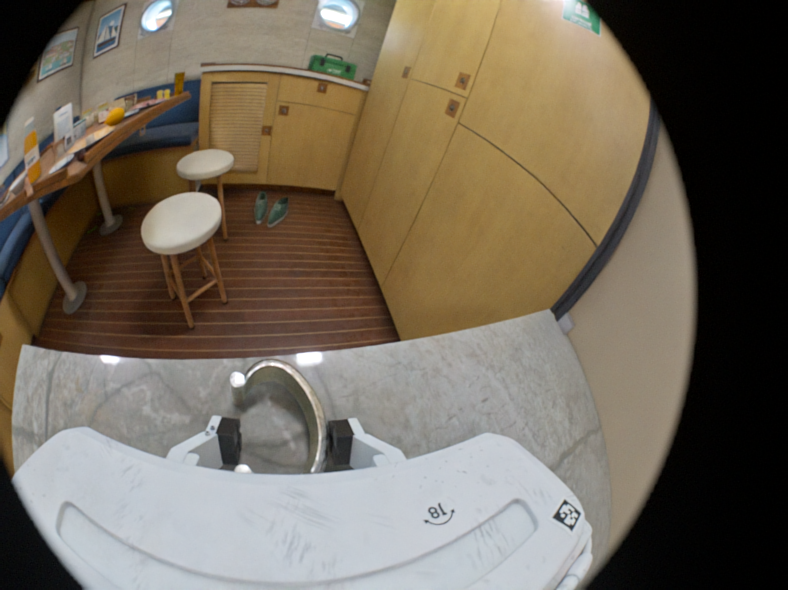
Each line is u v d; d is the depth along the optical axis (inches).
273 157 59.06
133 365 4.33
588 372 8.87
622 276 6.22
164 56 33.97
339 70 47.29
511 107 16.15
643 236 3.79
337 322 44.85
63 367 3.09
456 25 18.21
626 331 5.75
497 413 6.20
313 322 43.45
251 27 38.31
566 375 8.46
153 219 24.38
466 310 27.14
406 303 40.21
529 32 8.29
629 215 4.59
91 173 35.83
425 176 33.47
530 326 9.98
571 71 6.33
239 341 37.08
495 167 20.76
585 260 11.58
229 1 28.46
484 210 23.43
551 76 9.22
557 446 5.51
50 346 19.60
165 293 37.80
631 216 4.42
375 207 50.05
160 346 31.68
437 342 7.50
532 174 16.14
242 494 1.98
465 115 23.29
